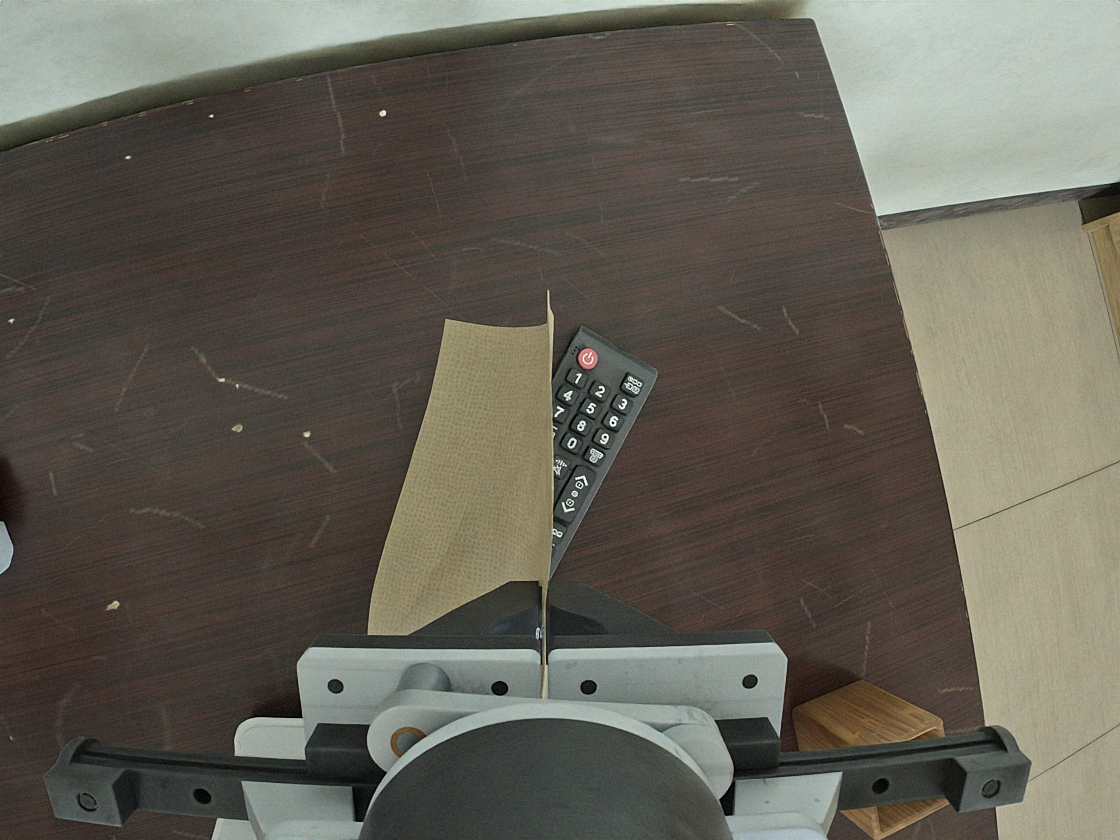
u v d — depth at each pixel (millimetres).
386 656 116
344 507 326
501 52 351
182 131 317
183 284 315
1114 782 1335
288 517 321
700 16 397
